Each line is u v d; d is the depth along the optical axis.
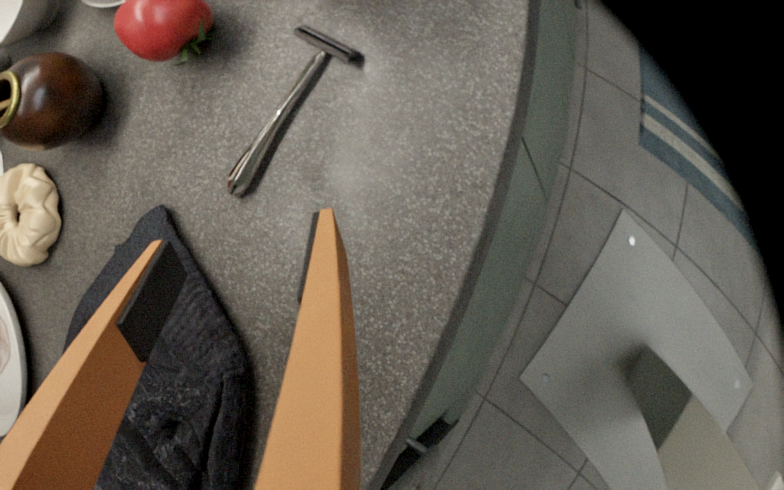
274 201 0.275
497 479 1.014
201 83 0.272
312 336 0.073
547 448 0.894
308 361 0.070
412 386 0.254
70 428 0.092
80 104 0.302
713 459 0.214
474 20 0.132
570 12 0.276
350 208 0.243
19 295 0.514
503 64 0.137
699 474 0.235
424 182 0.205
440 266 0.218
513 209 0.404
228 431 0.337
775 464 0.321
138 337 0.107
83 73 0.292
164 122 0.307
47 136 0.318
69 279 0.443
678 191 0.405
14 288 0.517
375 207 0.232
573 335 0.763
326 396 0.064
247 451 0.358
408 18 0.159
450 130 0.181
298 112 0.238
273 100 0.245
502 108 0.153
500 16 0.119
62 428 0.091
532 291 0.816
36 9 0.298
